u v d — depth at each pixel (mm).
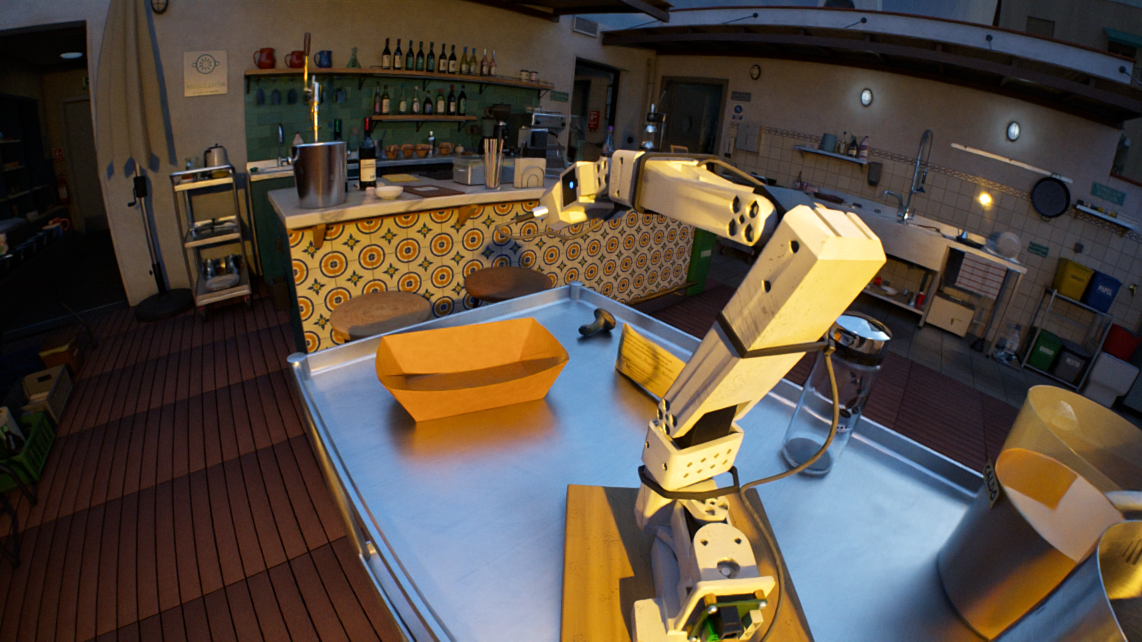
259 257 2765
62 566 639
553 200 333
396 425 396
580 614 232
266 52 2226
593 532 295
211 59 2059
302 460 1376
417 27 3110
